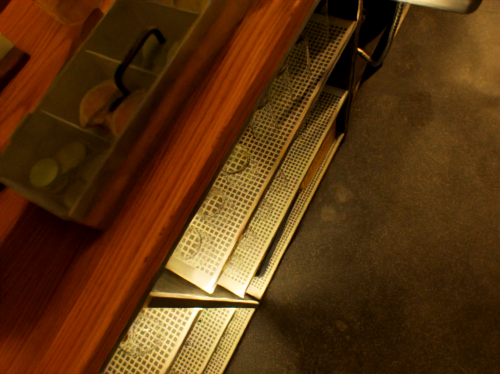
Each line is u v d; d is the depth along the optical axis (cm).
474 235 131.7
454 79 154.3
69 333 40.1
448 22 164.5
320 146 113.5
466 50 157.8
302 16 52.3
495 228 131.0
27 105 53.9
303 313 135.1
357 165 150.5
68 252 43.7
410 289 130.1
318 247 142.3
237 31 50.0
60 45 56.9
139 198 44.2
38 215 46.5
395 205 141.5
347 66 106.6
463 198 136.9
